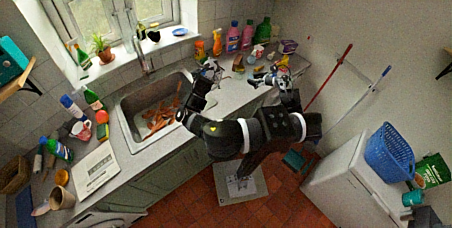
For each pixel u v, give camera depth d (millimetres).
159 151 623
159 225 1085
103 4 545
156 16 889
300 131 433
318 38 1081
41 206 282
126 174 531
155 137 654
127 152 586
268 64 1122
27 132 361
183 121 515
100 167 506
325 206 1221
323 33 1021
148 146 625
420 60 518
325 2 849
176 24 1034
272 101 1285
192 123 477
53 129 513
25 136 355
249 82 769
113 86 746
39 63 304
